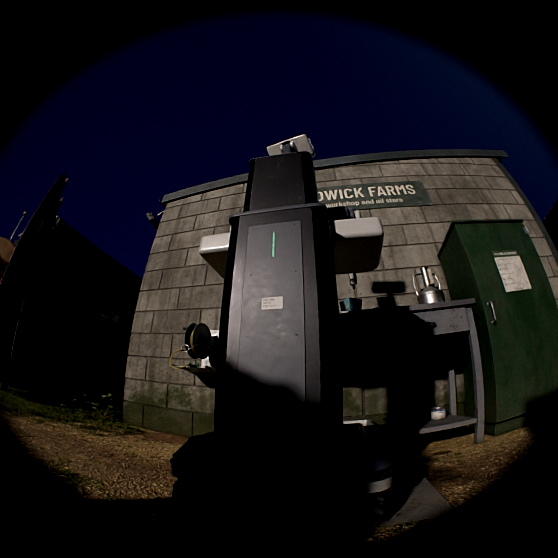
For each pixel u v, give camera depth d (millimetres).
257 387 541
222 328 653
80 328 3304
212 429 1669
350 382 1649
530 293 1152
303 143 1244
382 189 2344
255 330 605
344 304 1441
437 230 2021
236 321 628
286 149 1236
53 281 2796
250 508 391
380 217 2204
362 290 1938
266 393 531
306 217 730
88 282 3567
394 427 1202
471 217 2005
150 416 1797
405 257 1978
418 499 445
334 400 519
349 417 1539
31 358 2261
